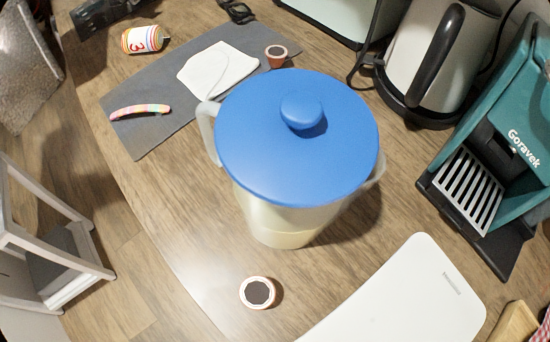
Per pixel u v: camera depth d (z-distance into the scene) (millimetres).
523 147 200
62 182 1292
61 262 712
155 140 368
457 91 338
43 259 852
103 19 534
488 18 232
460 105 378
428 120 381
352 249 313
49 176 1304
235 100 201
